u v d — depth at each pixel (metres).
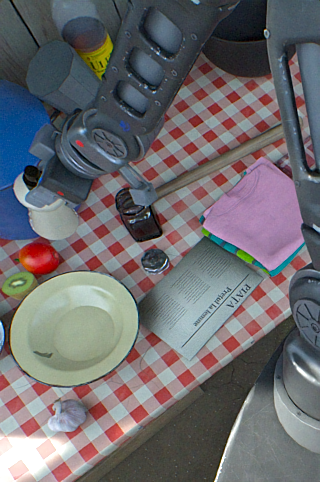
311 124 0.370
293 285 0.473
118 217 0.978
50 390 0.867
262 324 0.910
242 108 1.065
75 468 0.826
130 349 0.851
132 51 0.449
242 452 0.610
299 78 1.092
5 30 0.932
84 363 0.868
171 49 0.427
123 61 0.443
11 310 0.913
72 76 0.816
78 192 0.626
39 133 0.619
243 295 0.924
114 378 0.875
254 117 1.058
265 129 1.049
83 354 0.882
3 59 0.964
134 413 0.856
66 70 0.814
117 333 0.884
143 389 0.869
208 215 0.963
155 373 0.879
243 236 0.937
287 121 0.366
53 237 0.850
